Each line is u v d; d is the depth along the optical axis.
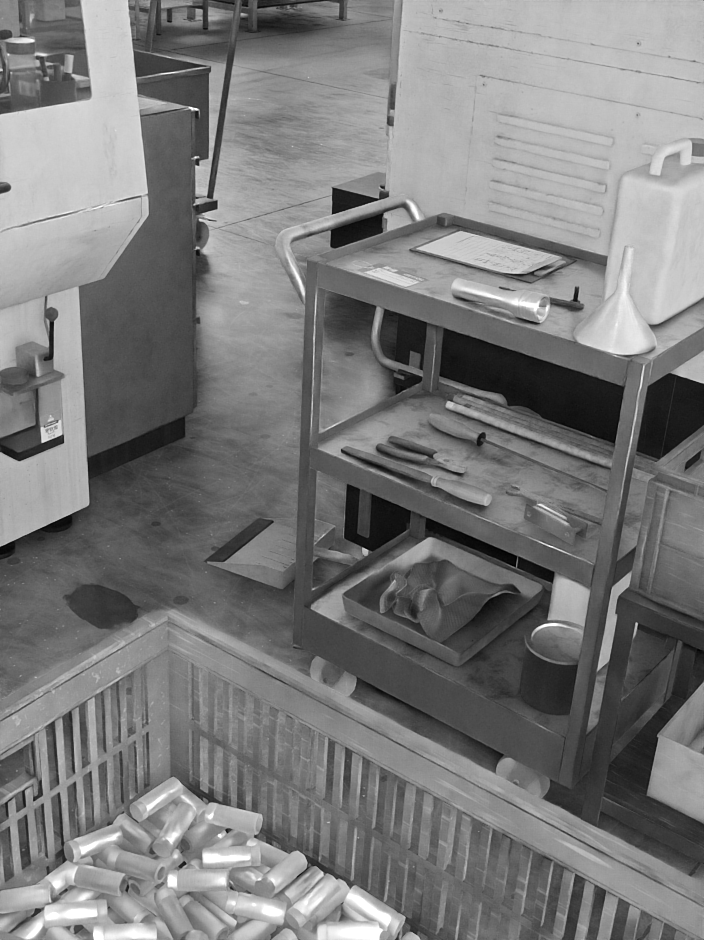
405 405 2.450
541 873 0.714
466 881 0.758
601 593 1.942
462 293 1.990
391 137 2.744
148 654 0.844
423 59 2.594
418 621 2.363
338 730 0.780
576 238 2.510
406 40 2.604
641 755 2.135
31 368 2.665
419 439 2.322
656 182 1.855
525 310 1.916
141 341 3.221
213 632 0.831
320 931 0.771
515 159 2.536
